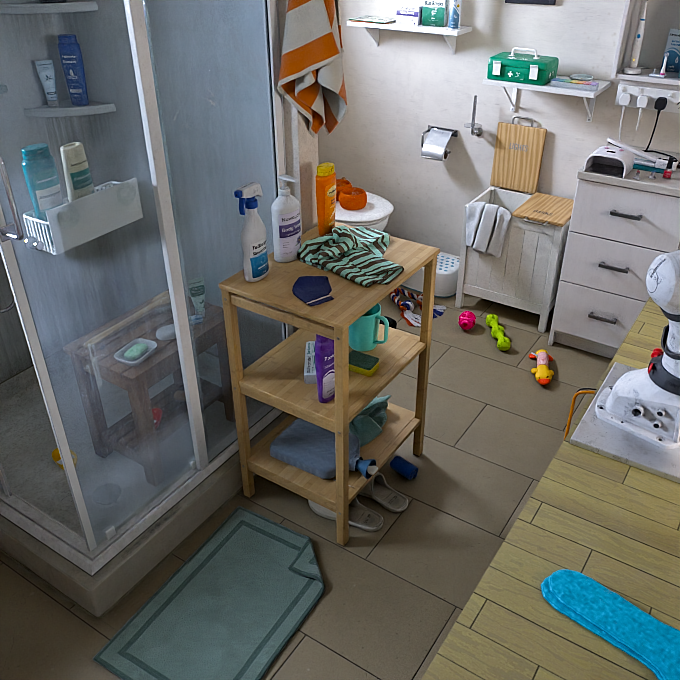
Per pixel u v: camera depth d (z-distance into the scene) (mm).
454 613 1941
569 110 2989
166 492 2166
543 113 3055
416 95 3350
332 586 2020
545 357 2913
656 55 2706
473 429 2609
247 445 2205
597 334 2918
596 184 2639
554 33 2883
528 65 2778
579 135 3012
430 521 2227
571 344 3075
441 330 3204
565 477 1324
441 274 3413
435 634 1886
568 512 1249
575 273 2849
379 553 2120
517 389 2818
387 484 2369
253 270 1878
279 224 1930
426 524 2217
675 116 2773
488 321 3200
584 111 2956
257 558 2100
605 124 2933
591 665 1001
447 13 3037
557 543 1190
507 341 3026
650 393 1377
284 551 2121
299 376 2077
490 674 991
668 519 1233
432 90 3294
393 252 2052
